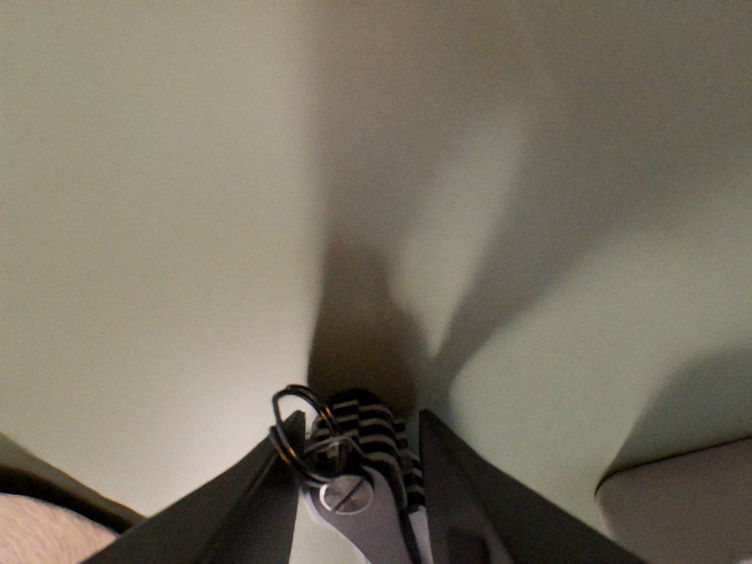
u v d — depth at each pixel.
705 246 0.081
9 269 0.074
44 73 0.062
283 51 0.063
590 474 0.105
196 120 0.066
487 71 0.066
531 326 0.086
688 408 0.098
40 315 0.078
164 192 0.070
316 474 0.054
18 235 0.072
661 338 0.089
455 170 0.072
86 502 0.098
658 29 0.065
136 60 0.062
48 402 0.086
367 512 0.071
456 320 0.084
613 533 0.095
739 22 0.065
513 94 0.067
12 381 0.083
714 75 0.068
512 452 0.100
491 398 0.093
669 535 0.084
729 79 0.068
